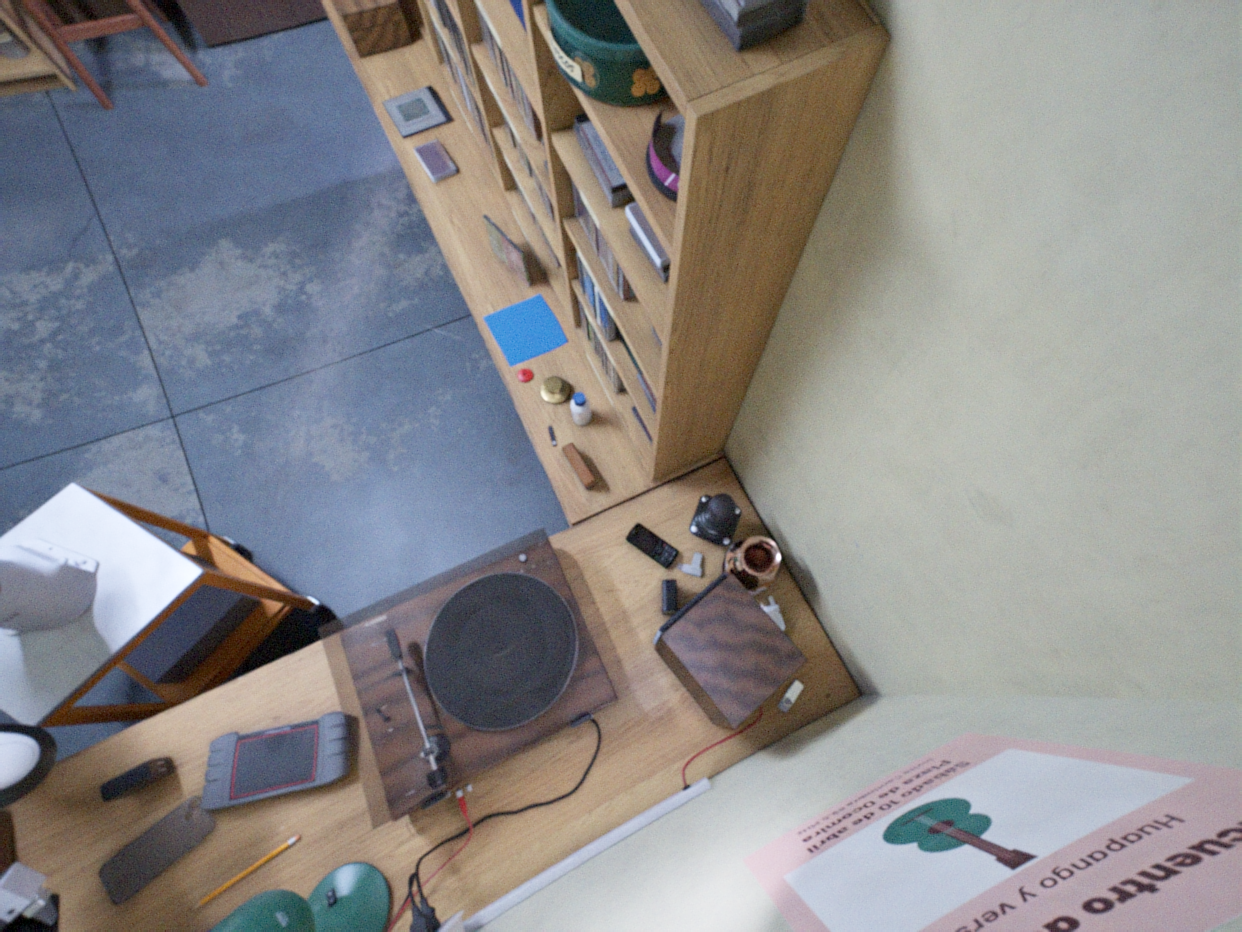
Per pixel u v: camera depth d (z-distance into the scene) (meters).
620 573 1.385
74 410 2.370
